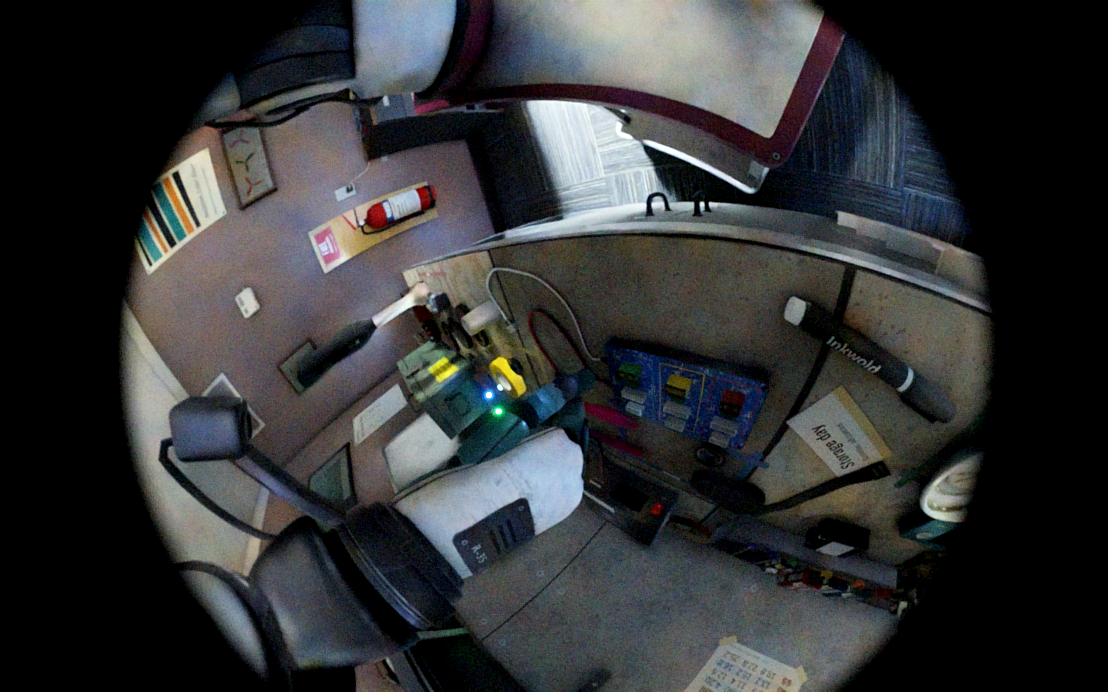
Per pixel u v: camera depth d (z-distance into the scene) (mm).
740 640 123
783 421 114
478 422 752
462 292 367
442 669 113
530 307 254
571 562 357
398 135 655
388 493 561
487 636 227
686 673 111
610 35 57
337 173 636
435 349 684
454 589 55
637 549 349
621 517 294
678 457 224
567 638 220
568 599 290
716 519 238
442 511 72
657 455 251
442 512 72
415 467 632
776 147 59
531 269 215
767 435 129
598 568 336
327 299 844
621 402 217
